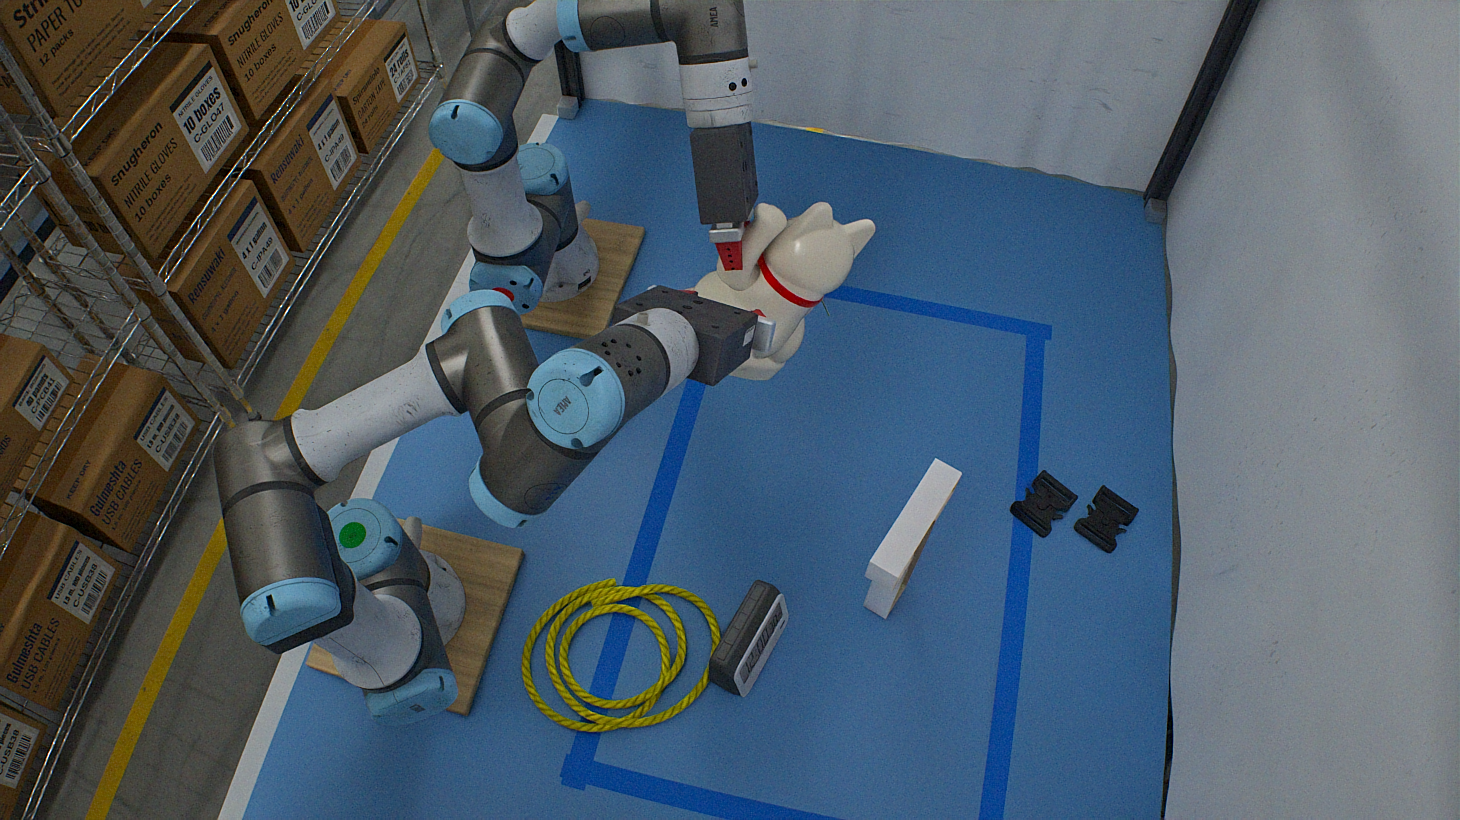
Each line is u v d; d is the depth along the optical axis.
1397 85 0.709
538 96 2.770
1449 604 0.545
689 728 1.002
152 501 1.850
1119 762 0.974
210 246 1.878
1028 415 1.214
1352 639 0.665
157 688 1.797
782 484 1.161
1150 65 1.233
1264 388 0.937
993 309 1.307
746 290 0.897
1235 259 1.083
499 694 1.020
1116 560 1.104
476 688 1.018
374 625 0.750
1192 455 1.119
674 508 1.144
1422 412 0.622
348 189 2.569
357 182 2.584
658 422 1.208
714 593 1.086
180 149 1.707
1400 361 0.672
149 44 1.717
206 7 1.778
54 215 1.653
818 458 1.181
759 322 0.788
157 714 1.767
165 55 1.691
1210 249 1.179
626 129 1.503
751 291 0.896
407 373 0.695
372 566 0.868
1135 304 1.316
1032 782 0.965
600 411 0.582
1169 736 1.642
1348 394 0.756
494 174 0.968
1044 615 1.069
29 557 1.579
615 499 1.150
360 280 2.385
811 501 1.149
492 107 0.896
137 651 1.839
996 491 1.156
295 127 2.074
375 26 2.416
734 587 1.090
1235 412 1.006
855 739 0.995
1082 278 1.340
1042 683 1.025
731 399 1.227
